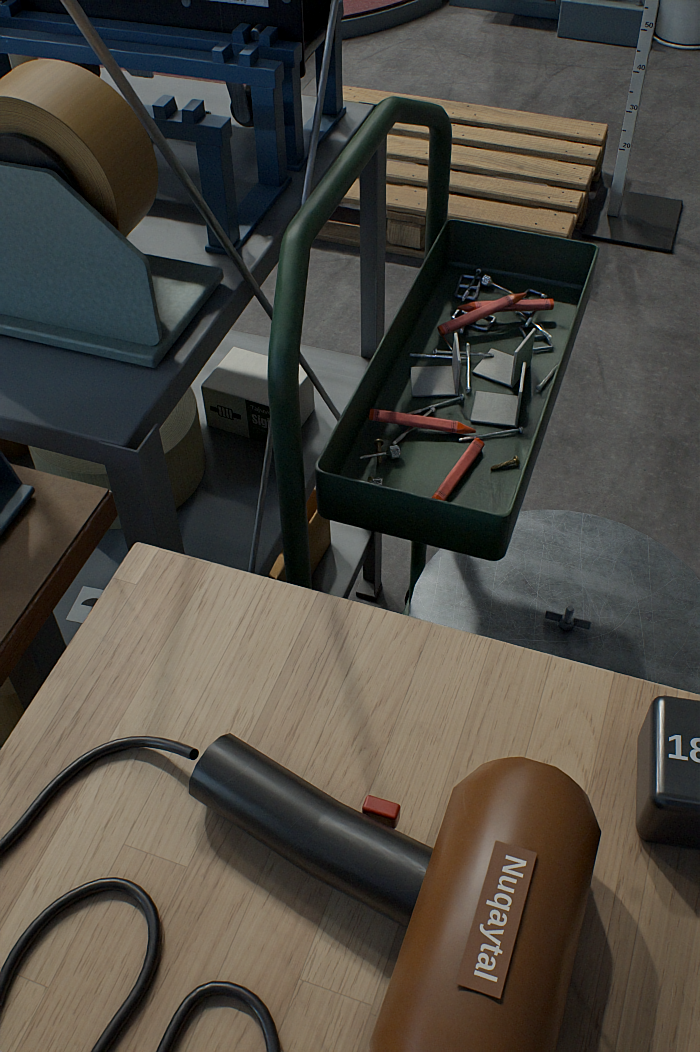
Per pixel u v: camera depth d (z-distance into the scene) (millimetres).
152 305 807
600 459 2045
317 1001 504
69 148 746
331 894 542
